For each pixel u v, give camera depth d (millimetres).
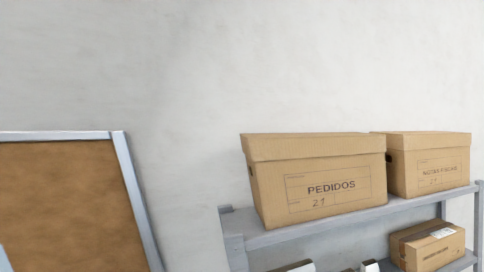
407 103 1279
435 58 1351
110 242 698
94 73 646
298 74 944
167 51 722
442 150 1087
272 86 897
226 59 807
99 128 664
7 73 569
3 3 554
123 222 708
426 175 1048
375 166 885
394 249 1220
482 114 1676
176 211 784
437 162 1078
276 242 691
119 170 689
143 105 708
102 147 664
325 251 1115
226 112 826
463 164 1193
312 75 976
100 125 664
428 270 1166
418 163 1009
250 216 801
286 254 1012
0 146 570
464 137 1163
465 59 1498
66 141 626
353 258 1211
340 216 815
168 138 749
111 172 680
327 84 1016
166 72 727
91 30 633
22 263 612
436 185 1095
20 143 586
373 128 1177
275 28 878
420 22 1257
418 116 1336
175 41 729
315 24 956
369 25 1092
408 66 1250
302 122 978
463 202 1684
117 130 679
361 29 1072
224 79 811
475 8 1488
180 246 802
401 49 1210
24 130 594
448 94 1451
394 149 996
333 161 788
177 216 787
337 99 1051
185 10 732
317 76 988
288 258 1019
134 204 711
